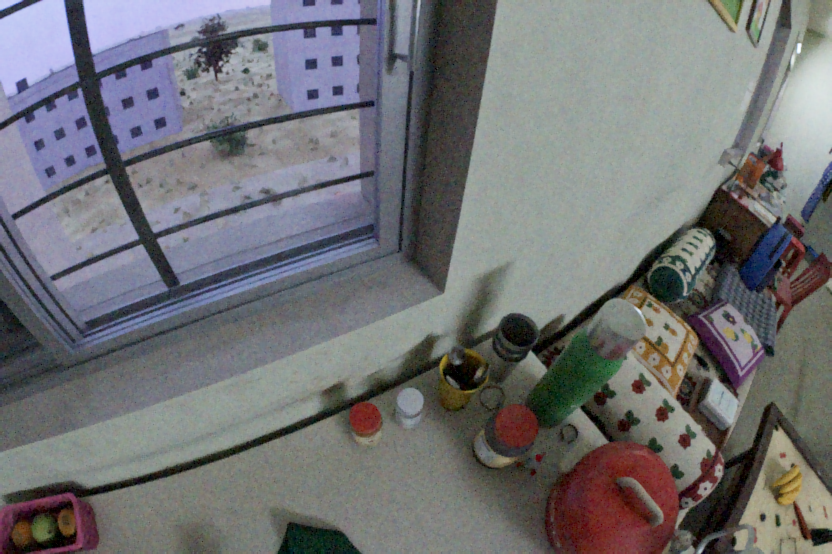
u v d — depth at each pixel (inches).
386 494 17.63
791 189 106.59
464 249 17.71
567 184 19.15
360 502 17.11
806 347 59.67
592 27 11.66
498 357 21.22
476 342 28.14
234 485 16.58
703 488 19.83
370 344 19.04
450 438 20.63
